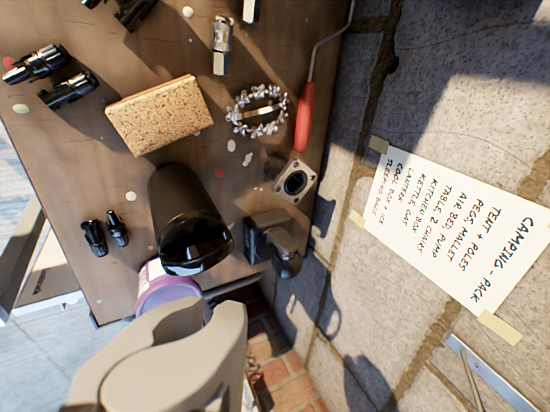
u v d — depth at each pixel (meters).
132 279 0.437
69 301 0.558
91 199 0.346
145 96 0.295
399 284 0.408
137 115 0.299
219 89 0.356
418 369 0.406
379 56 0.365
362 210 0.450
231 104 0.374
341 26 0.397
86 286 0.403
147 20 0.285
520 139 0.247
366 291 0.480
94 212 0.356
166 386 0.116
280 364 0.803
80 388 0.111
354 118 0.427
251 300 0.997
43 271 0.558
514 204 0.258
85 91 0.276
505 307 0.284
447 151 0.307
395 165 0.371
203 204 0.277
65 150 0.306
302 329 0.758
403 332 0.419
